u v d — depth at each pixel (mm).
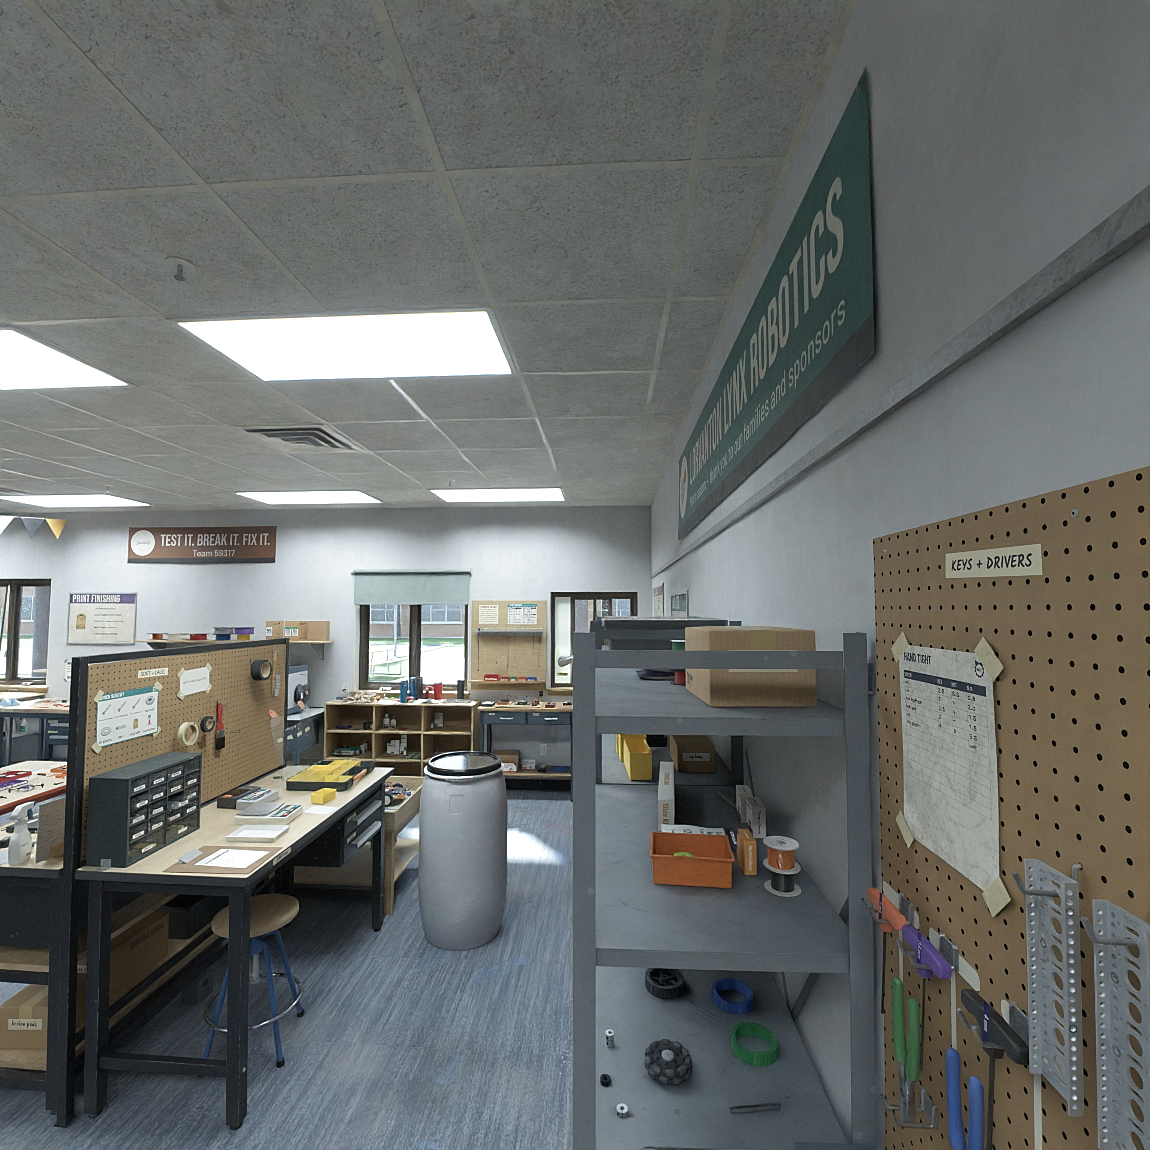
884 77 892
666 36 1050
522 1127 2002
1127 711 452
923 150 785
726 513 2141
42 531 6313
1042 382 573
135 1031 2197
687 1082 1123
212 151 1314
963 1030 661
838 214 1068
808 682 1053
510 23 1026
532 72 1124
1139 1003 415
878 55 911
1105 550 473
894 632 832
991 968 614
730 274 1818
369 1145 1927
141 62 1091
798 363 1298
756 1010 1328
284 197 1469
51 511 6272
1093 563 485
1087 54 509
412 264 1765
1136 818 443
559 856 4248
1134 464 471
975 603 646
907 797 789
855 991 910
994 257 643
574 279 1849
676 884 1157
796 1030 1263
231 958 2007
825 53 1077
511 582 5975
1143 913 436
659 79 1138
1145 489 436
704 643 1096
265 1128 1985
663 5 994
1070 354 537
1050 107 555
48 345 2261
